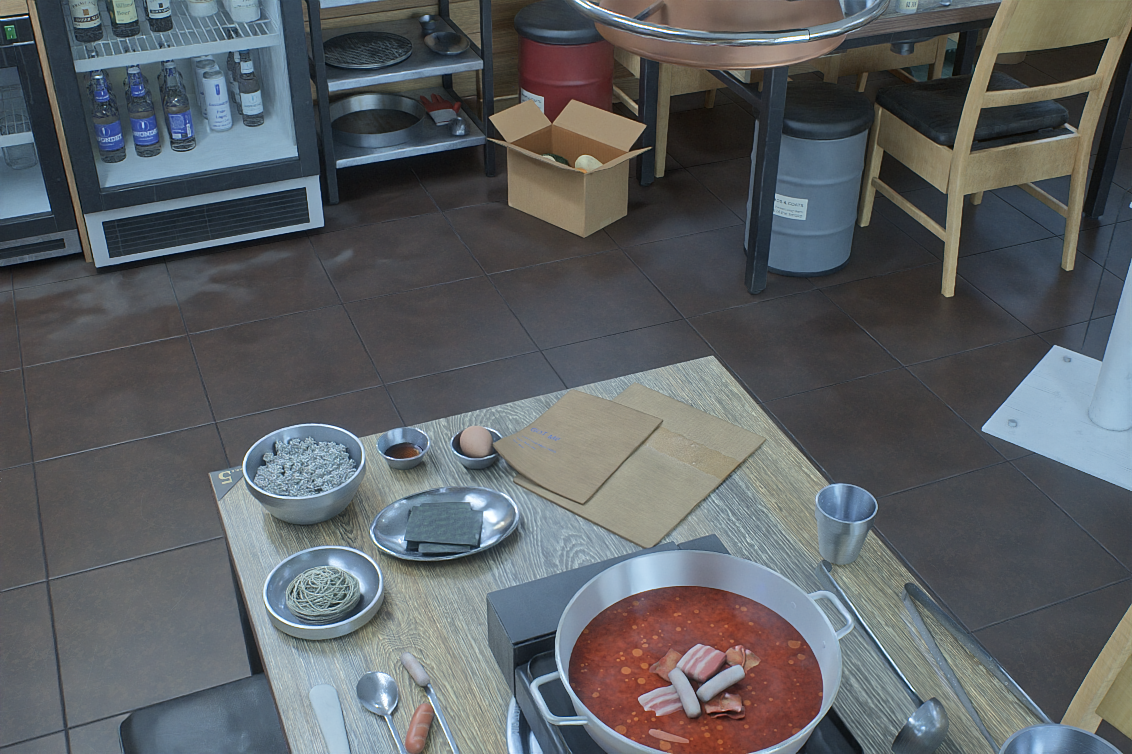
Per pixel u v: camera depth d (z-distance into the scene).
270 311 3.390
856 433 2.969
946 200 3.932
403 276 3.541
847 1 3.142
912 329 3.333
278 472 1.623
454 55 3.860
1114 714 1.421
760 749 1.177
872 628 1.474
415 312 3.389
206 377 3.141
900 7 3.177
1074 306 3.431
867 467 2.866
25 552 2.626
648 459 1.718
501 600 1.382
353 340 3.278
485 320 3.359
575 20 3.906
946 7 3.219
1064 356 3.193
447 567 1.553
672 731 1.193
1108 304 3.440
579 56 3.891
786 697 1.227
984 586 2.559
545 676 1.207
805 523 1.622
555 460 1.711
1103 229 3.786
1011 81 3.618
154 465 2.860
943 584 2.563
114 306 3.407
